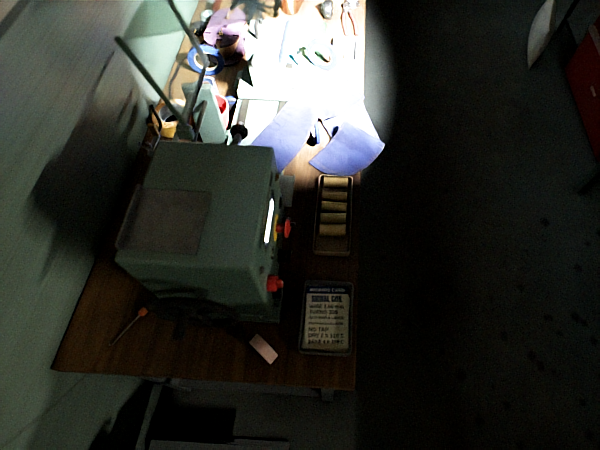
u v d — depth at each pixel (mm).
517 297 1879
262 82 1240
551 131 2424
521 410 1633
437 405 1637
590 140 2276
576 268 1960
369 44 2824
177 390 1653
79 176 981
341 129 1225
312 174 1215
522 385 1682
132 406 1323
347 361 937
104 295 1011
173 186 754
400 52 2784
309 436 1574
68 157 938
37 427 904
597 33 2267
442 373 1701
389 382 1679
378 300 1863
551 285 1913
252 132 1222
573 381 1694
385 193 2173
